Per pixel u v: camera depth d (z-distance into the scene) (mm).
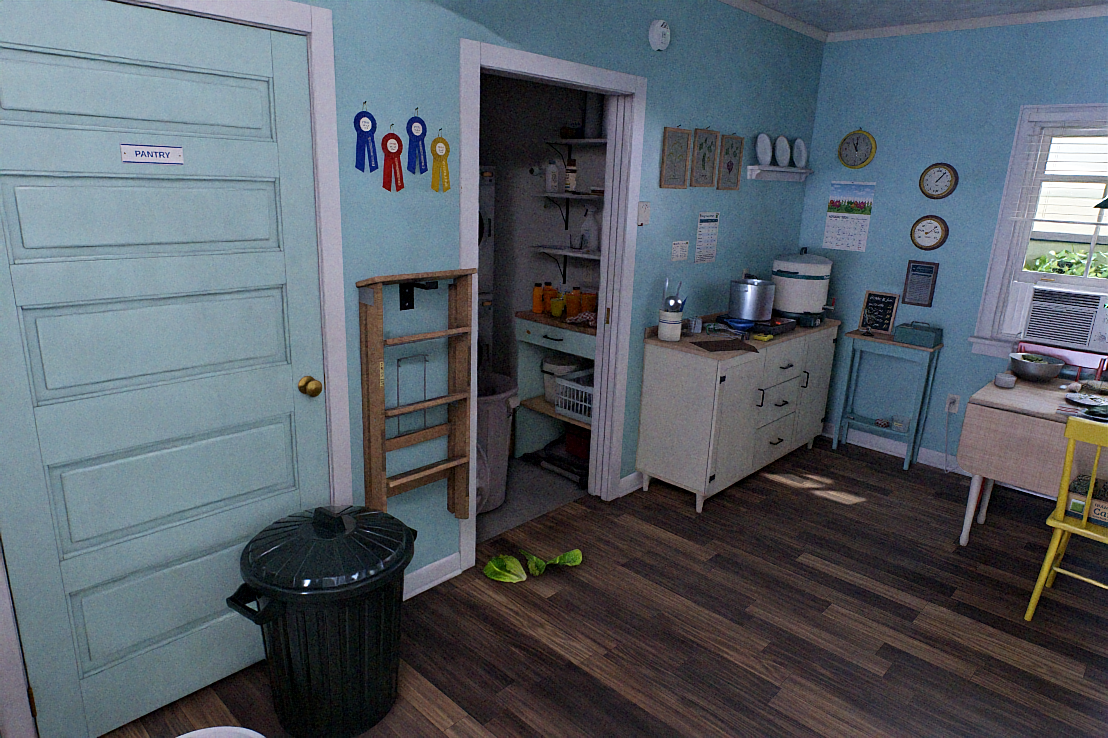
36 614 1877
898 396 4487
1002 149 3883
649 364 3680
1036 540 3504
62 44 1662
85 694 2012
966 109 3968
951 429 4305
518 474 4016
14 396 1739
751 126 4003
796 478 4124
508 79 4467
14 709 1870
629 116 3218
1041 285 3874
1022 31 3733
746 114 3937
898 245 4335
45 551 1861
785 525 3549
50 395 1808
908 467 4317
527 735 2152
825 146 4536
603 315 3526
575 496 3771
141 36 1774
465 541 2992
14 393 1738
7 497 1773
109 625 2025
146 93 1813
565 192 4166
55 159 1699
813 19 4052
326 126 2158
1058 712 2342
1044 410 3090
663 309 3635
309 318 2271
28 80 1635
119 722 2099
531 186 4487
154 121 1848
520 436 4233
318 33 2079
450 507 2876
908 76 4140
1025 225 3900
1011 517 3742
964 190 4042
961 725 2266
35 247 1713
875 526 3578
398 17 2273
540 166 4380
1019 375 3595
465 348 2632
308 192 2179
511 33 2619
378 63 2256
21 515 1804
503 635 2612
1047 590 3064
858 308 4566
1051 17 3632
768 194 4317
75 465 1884
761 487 3981
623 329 3495
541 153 4381
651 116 3326
